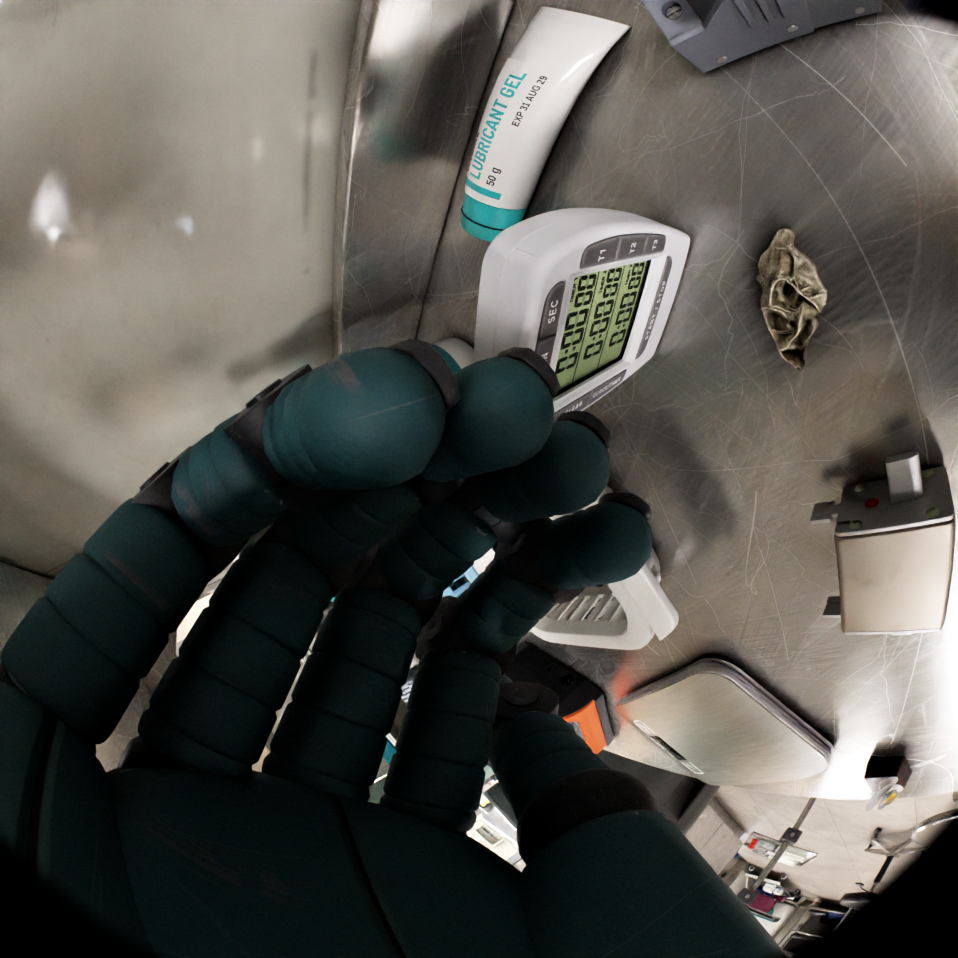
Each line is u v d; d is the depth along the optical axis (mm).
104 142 75
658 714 212
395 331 287
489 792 1259
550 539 61
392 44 103
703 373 133
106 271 117
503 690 71
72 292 109
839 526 80
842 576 77
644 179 116
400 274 236
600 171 128
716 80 74
